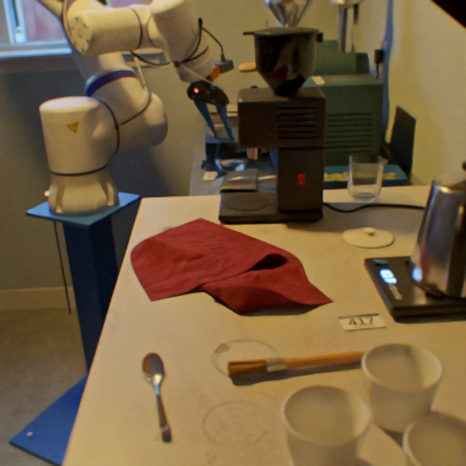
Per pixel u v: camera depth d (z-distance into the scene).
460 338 0.767
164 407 0.650
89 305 1.714
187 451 0.602
